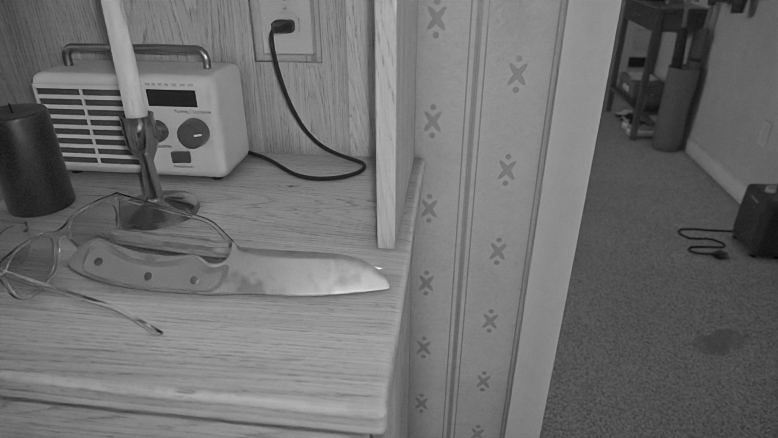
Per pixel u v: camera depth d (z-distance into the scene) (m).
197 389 0.359
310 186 0.650
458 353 0.893
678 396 1.477
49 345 0.397
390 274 0.481
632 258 2.112
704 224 2.359
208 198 0.621
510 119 0.699
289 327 0.416
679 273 2.017
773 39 2.346
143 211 0.566
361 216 0.580
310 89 0.703
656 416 1.416
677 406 1.446
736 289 1.924
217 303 0.443
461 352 0.891
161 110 0.623
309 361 0.383
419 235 0.797
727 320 1.769
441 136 0.721
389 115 0.457
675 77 2.965
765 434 1.361
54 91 0.626
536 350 0.859
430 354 0.901
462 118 0.706
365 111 0.708
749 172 2.485
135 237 0.485
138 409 0.369
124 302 0.444
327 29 0.665
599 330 1.727
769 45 2.374
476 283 0.824
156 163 0.656
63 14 0.695
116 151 0.653
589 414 1.424
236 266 0.454
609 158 3.061
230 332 0.411
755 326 1.741
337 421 0.350
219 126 0.628
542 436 1.362
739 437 1.354
